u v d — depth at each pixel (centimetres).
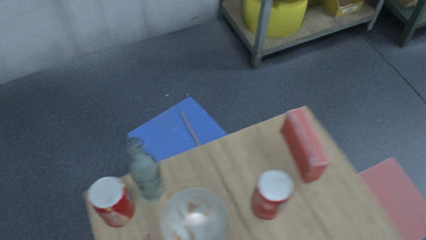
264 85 186.9
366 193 73.5
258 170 76.4
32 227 140.2
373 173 106.9
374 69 194.6
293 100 180.8
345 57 199.9
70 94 181.9
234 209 71.2
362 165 158.6
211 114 175.0
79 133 167.6
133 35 201.1
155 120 118.1
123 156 160.3
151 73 191.4
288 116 74.8
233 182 74.7
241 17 198.9
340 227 69.2
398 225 97.0
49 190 150.1
